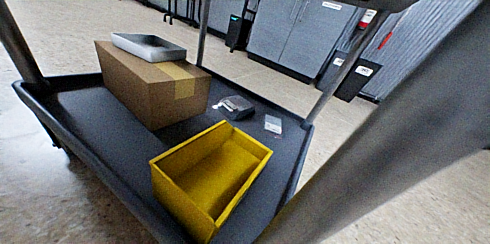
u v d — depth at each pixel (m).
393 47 1.603
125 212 0.332
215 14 2.414
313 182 0.079
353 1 0.347
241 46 2.189
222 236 0.211
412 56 1.562
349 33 1.723
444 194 0.728
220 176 0.279
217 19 2.423
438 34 1.443
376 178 0.056
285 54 1.619
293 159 0.379
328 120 1.044
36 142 0.399
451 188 0.786
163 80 0.282
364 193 0.060
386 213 0.536
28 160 0.363
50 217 0.298
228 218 0.220
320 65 1.501
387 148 0.052
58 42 0.844
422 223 0.548
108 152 0.261
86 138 0.271
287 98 1.163
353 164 0.060
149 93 0.272
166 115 0.328
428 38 1.477
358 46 0.375
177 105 0.337
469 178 0.931
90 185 0.354
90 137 0.274
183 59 0.403
